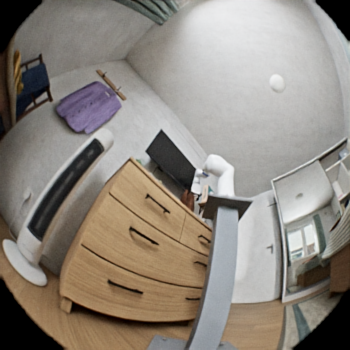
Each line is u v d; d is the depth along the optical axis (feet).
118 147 3.639
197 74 5.421
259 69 4.287
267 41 3.134
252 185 9.000
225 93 5.672
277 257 5.078
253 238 6.824
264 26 2.617
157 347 0.454
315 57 2.044
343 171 2.810
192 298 1.598
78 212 2.157
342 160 2.954
